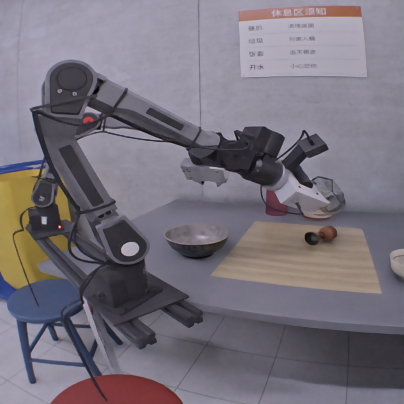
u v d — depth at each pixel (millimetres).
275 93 1051
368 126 976
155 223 967
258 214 1059
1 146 1664
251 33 992
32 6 1271
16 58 1417
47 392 815
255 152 510
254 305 487
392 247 709
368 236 801
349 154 1033
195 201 1269
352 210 1092
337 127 1016
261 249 739
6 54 1437
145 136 1289
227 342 1194
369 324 404
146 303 443
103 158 1403
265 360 1060
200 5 1012
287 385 903
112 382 536
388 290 500
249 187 1205
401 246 711
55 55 1318
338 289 523
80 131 726
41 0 1239
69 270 561
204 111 1165
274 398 839
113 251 395
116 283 414
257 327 1302
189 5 1025
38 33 1312
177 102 1190
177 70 1143
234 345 1171
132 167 1362
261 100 1077
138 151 1325
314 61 958
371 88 926
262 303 492
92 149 1410
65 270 561
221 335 1248
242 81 1076
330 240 783
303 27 922
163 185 1336
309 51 950
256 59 1024
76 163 355
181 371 1003
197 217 1032
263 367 1017
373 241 760
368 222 931
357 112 973
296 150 528
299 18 913
